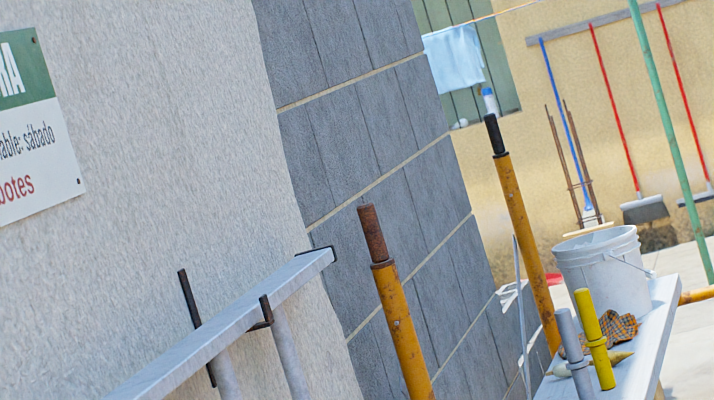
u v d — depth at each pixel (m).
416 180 3.875
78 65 2.224
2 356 1.828
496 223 12.027
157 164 2.393
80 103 2.198
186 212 2.450
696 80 11.618
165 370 2.040
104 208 2.182
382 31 3.943
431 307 3.691
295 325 2.776
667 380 8.232
